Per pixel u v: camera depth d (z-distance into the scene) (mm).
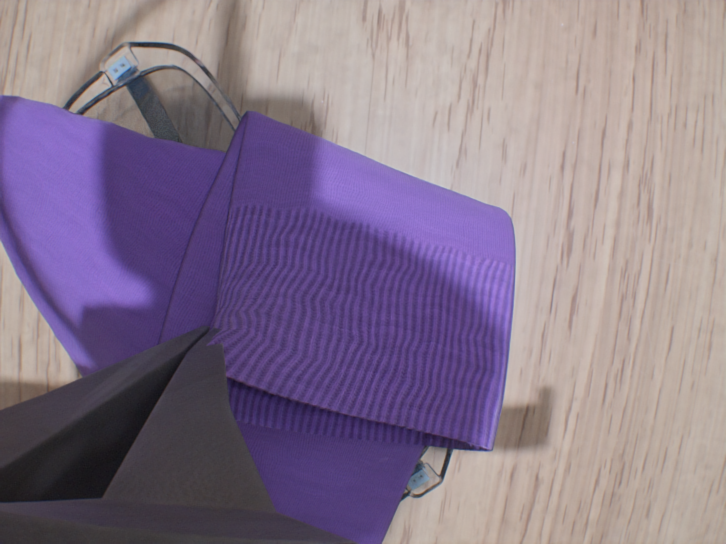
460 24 132
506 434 138
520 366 137
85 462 57
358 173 111
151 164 104
